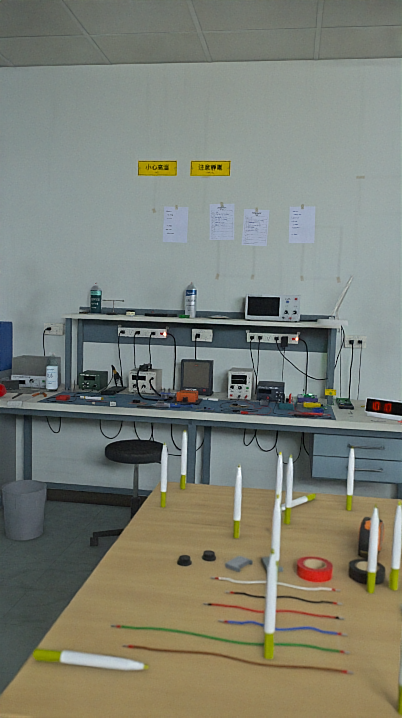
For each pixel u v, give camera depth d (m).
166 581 1.016
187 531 1.236
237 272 3.608
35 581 2.815
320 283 3.543
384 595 0.992
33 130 3.707
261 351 3.632
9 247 3.801
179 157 3.593
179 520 1.296
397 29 3.017
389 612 0.938
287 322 3.289
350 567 1.050
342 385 3.581
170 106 3.573
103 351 3.776
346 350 3.558
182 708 0.703
